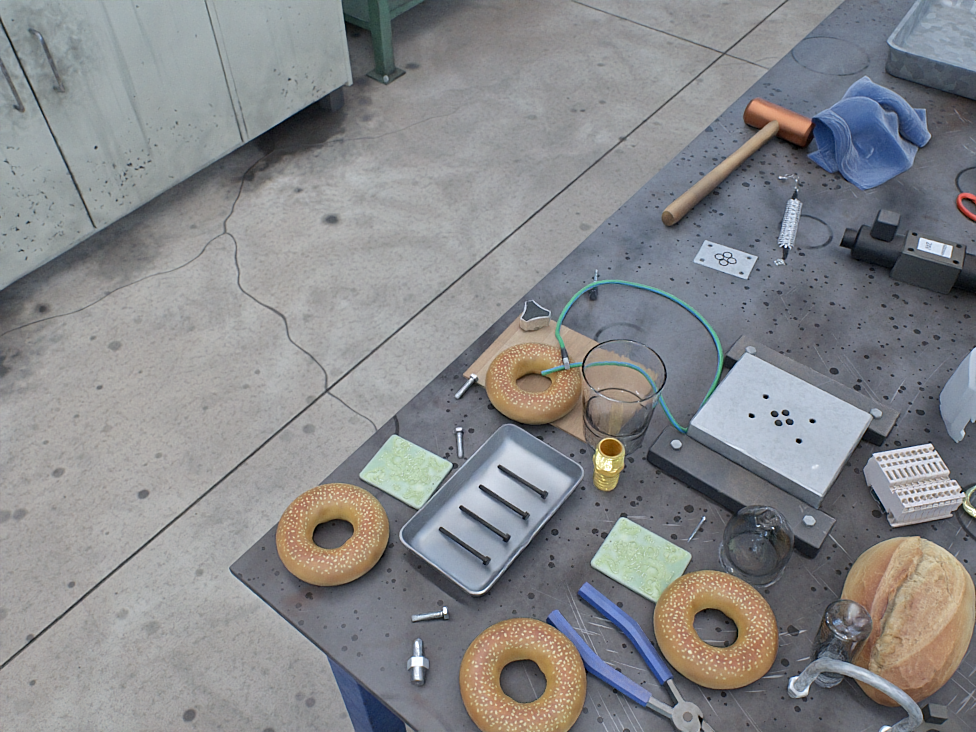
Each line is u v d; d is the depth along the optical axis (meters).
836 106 1.168
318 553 0.752
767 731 0.681
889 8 1.471
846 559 0.780
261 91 2.479
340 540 0.798
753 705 0.694
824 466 0.800
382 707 1.037
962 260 0.980
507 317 0.988
